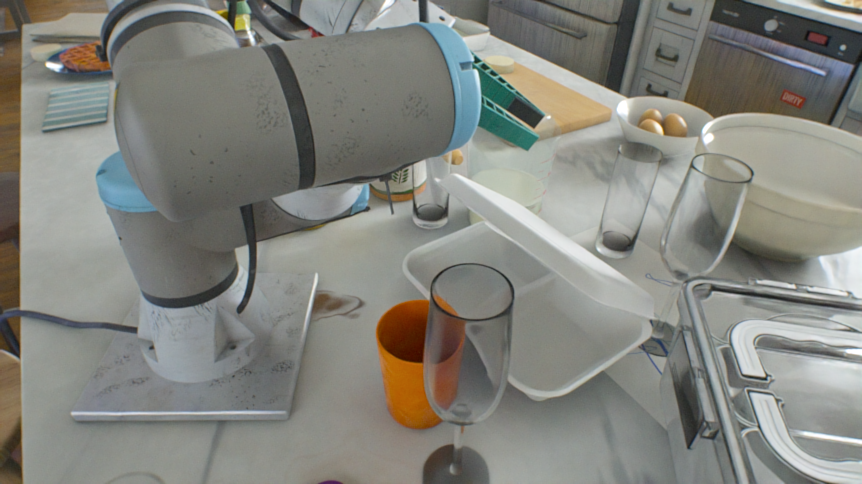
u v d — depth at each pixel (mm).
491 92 487
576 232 750
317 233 730
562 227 759
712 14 2200
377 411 510
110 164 432
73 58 1160
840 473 338
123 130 226
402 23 439
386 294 639
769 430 362
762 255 717
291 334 566
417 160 309
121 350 541
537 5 2744
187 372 504
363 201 520
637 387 540
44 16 4694
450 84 279
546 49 2787
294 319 583
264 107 238
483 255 671
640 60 2587
